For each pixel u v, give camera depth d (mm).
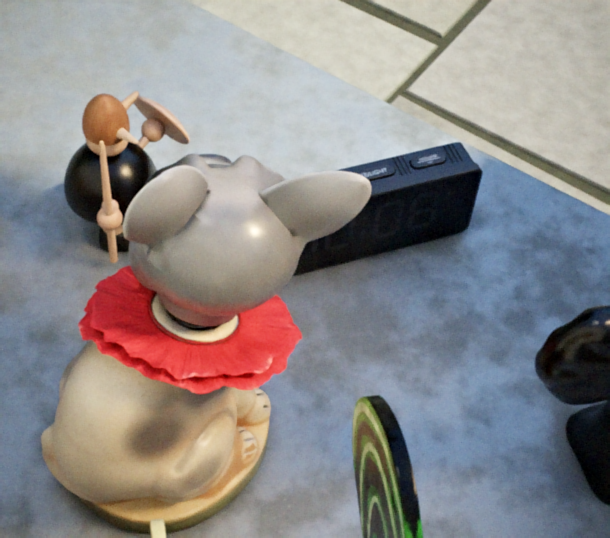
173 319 550
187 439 549
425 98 1930
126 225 480
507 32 2034
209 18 819
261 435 609
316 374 650
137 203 469
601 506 612
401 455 411
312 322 671
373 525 455
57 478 578
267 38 1996
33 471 607
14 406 629
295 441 625
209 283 489
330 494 608
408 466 409
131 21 813
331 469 616
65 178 671
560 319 681
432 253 705
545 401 648
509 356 664
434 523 601
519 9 2071
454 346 666
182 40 805
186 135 678
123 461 540
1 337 655
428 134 764
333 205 491
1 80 773
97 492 558
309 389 644
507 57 1997
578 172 1848
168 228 486
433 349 664
